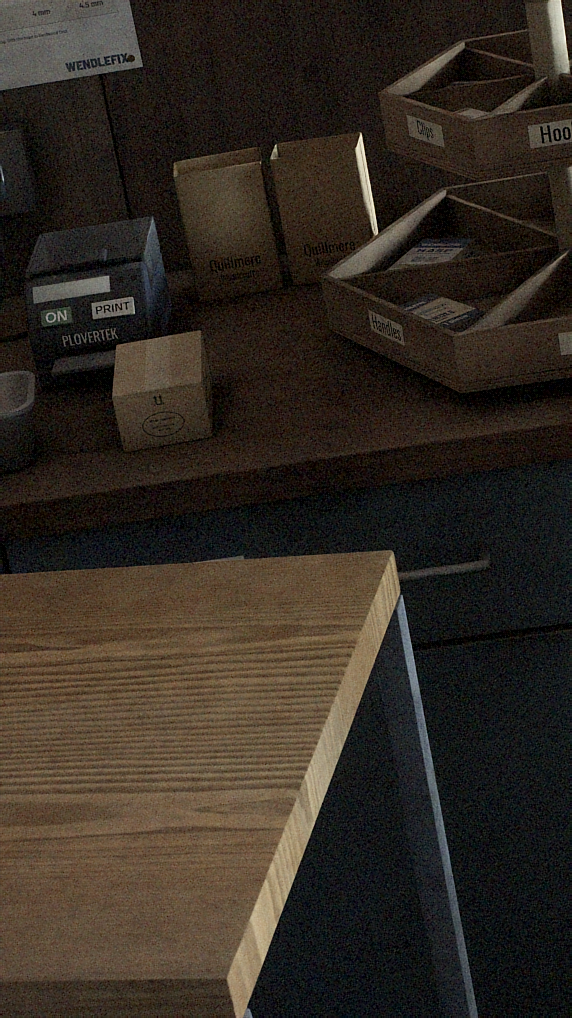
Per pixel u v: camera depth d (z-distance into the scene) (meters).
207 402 2.235
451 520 2.186
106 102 2.601
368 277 2.334
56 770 1.567
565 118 2.128
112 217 2.642
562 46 2.227
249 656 1.659
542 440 2.134
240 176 2.504
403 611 1.780
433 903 1.868
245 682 1.627
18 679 1.688
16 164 2.578
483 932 2.366
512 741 2.278
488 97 2.257
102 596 1.781
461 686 2.255
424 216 2.475
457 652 2.241
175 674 1.654
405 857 2.334
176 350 2.287
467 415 2.174
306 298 2.514
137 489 2.168
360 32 2.548
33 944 1.395
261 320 2.479
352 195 2.503
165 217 2.639
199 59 2.566
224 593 1.750
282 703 1.593
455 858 2.333
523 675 2.248
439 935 1.880
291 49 2.558
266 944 1.405
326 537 2.197
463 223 2.489
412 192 2.618
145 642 1.704
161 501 2.172
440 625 2.230
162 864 1.446
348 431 2.189
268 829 1.460
